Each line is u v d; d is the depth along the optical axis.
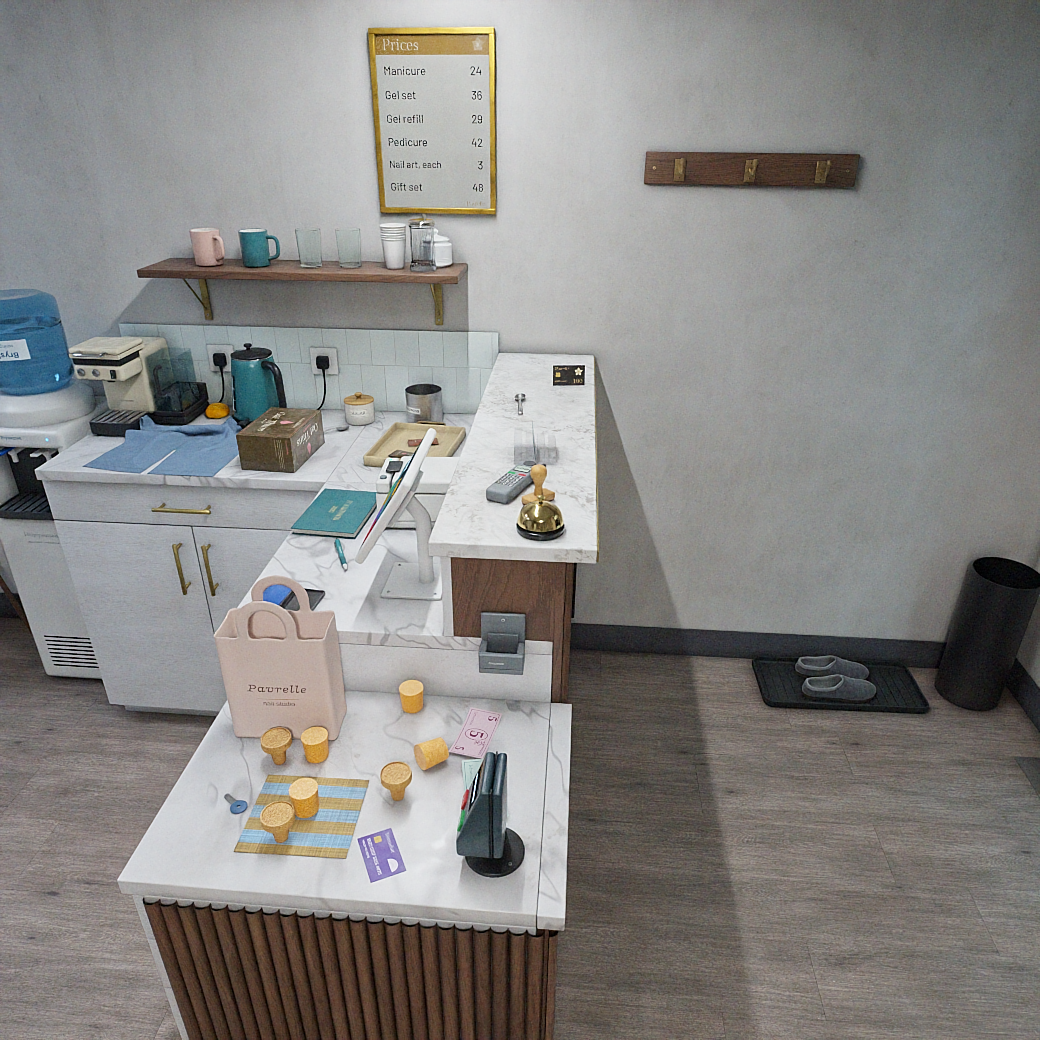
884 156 2.072
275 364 2.266
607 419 2.477
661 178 2.126
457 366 2.426
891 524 2.563
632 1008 1.735
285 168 2.209
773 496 2.552
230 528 2.149
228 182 2.239
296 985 1.207
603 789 2.299
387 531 1.800
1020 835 2.155
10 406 2.272
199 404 2.449
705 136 2.086
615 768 2.372
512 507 1.465
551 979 1.150
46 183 2.281
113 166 2.244
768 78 2.012
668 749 2.444
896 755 2.424
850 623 2.752
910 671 2.790
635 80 2.039
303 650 1.310
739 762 2.396
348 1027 1.262
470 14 2.000
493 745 1.392
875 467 2.477
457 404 2.484
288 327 2.416
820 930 1.903
